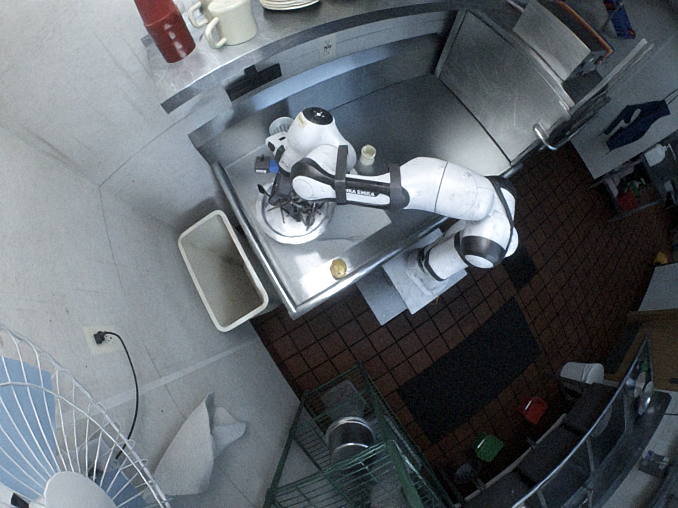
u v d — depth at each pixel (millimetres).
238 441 727
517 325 1785
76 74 327
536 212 1958
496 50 747
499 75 826
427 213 1032
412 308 1151
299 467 941
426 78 1166
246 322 1575
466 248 517
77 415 266
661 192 1112
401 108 1122
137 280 735
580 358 1722
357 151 1076
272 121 974
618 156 1456
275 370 1529
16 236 273
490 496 955
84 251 520
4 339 174
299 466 948
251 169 1060
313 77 885
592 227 1951
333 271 925
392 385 1721
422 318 1804
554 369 1715
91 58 328
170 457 382
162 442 440
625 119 1172
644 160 1170
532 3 480
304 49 758
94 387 354
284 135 656
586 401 1047
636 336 1481
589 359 1717
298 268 988
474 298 1829
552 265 1876
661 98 659
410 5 443
